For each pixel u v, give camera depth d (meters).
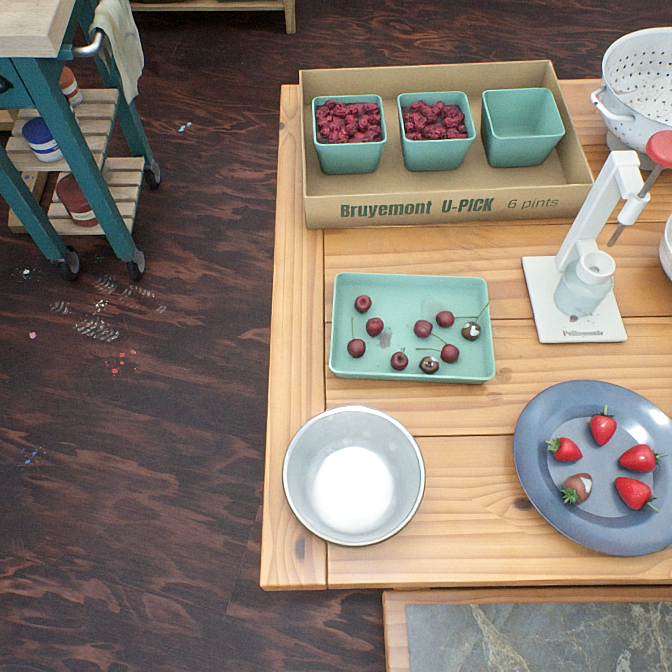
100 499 1.405
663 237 0.764
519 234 0.847
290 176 0.906
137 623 1.273
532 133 0.937
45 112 1.198
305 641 1.254
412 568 0.621
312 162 0.915
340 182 0.894
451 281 0.781
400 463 0.653
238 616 1.278
